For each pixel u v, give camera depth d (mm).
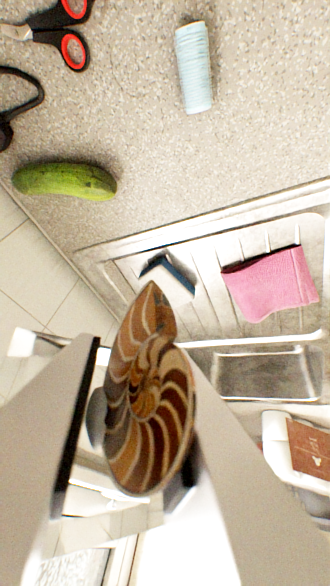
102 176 312
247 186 321
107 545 640
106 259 464
